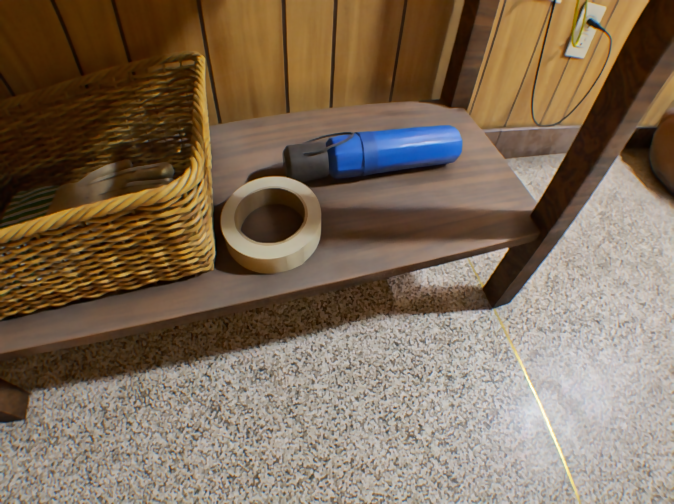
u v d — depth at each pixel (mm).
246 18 422
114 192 366
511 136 733
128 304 325
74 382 435
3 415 363
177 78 392
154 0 362
